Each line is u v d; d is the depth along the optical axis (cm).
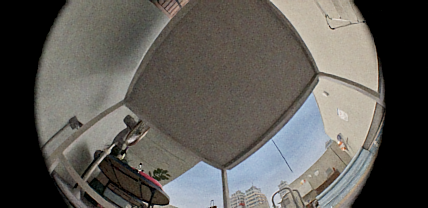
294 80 67.3
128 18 48.1
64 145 13.4
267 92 71.1
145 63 61.3
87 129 31.4
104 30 36.2
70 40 14.5
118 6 31.6
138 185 95.2
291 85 68.7
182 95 72.5
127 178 91.8
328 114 248.4
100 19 26.9
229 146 86.8
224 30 58.2
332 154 244.8
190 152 84.6
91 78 49.3
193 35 59.5
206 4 51.7
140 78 68.3
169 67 66.2
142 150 337.9
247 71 66.7
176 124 80.1
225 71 67.1
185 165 353.4
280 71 65.7
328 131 309.6
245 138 84.0
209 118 78.0
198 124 79.7
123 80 102.2
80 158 54.1
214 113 76.6
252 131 81.8
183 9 49.8
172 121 79.3
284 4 115.3
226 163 94.4
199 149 88.1
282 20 51.0
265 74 66.9
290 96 71.7
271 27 55.4
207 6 52.2
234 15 54.2
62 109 24.4
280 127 77.6
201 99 73.3
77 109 43.0
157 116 78.2
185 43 61.2
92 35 29.2
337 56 91.1
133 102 74.6
